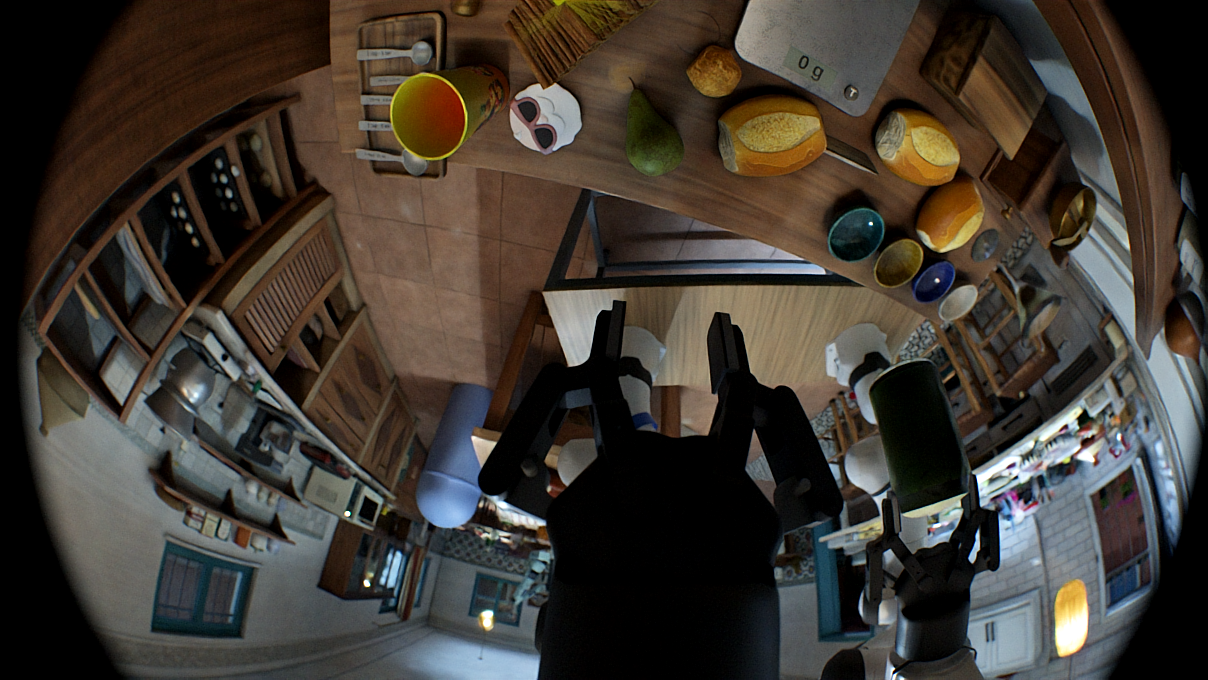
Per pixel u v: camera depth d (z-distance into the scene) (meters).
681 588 0.068
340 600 2.360
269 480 1.571
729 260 1.335
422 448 3.829
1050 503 1.115
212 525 0.884
